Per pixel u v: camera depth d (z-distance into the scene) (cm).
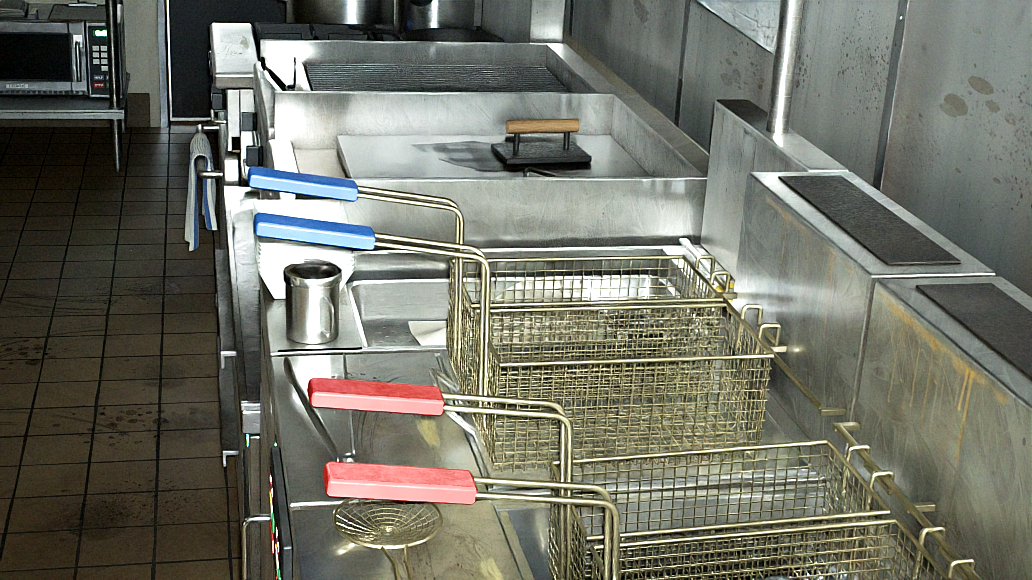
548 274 244.2
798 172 202.1
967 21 191.8
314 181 176.4
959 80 194.2
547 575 165.9
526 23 362.9
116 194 554.5
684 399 189.6
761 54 261.5
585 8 377.7
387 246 162.1
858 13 223.1
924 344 152.8
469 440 177.1
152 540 326.8
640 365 186.6
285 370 189.6
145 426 378.1
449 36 384.5
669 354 202.7
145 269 482.8
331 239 160.3
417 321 236.4
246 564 212.6
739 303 204.7
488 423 170.6
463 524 158.2
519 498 129.2
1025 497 134.7
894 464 160.0
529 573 149.8
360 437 176.0
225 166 357.0
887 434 161.5
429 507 161.2
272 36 392.2
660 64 318.2
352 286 232.5
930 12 201.4
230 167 357.4
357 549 152.3
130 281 472.1
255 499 252.0
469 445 175.8
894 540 160.0
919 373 154.0
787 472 166.5
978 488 142.8
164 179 575.3
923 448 153.5
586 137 301.7
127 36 629.7
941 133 199.1
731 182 233.7
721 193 238.2
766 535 149.8
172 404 390.8
